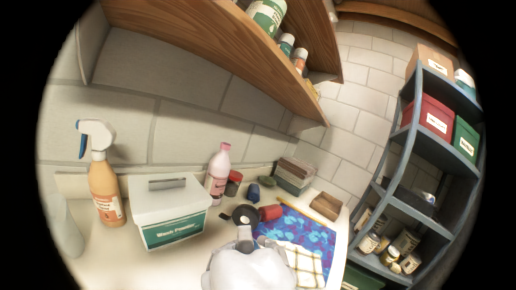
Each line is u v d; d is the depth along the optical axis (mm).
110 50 94
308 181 786
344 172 809
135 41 131
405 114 454
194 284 145
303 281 204
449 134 163
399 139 487
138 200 151
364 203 695
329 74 622
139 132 241
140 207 143
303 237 390
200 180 442
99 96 122
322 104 917
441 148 198
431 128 243
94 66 80
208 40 178
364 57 663
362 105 726
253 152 648
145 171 286
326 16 242
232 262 85
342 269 257
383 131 637
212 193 382
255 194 491
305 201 678
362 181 722
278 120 695
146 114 240
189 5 79
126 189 232
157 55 192
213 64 316
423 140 289
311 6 225
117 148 201
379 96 637
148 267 125
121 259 97
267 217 395
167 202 187
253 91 481
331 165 871
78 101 77
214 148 461
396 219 517
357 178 747
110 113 161
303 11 260
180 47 217
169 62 225
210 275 76
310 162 971
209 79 332
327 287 195
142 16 75
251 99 492
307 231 428
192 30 143
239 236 129
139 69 177
